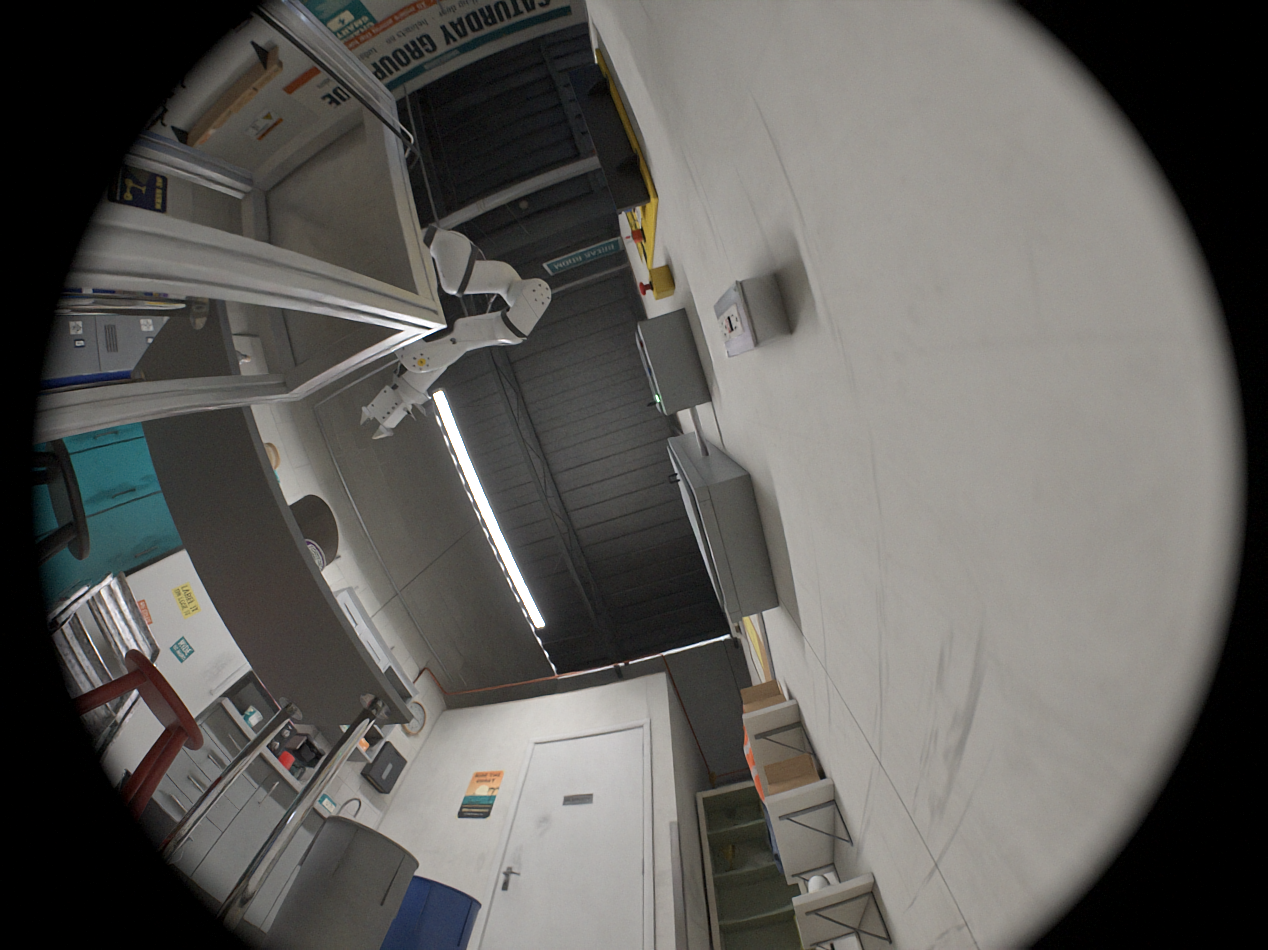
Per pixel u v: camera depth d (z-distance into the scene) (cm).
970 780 18.8
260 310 43.5
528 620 547.6
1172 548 5.7
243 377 38.7
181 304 40.0
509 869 151.4
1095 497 9.2
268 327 44.4
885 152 13.8
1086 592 9.9
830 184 19.5
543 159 379.8
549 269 217.9
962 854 18.4
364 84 31.6
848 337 25.3
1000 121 7.2
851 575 37.6
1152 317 5.1
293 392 48.0
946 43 6.8
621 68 51.5
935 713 24.1
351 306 31.4
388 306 36.5
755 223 32.9
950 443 18.0
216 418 51.7
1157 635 6.1
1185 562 5.1
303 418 252.2
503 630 470.8
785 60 16.1
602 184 390.0
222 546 59.3
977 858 16.2
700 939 116.6
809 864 78.4
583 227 340.8
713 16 19.2
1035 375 11.1
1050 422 10.9
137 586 75.7
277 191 41.1
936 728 24.0
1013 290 10.7
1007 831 13.5
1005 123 7.0
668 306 113.2
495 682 409.9
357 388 327.2
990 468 15.3
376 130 36.9
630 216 117.3
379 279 46.7
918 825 27.3
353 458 302.7
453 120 361.6
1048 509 11.9
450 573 401.7
